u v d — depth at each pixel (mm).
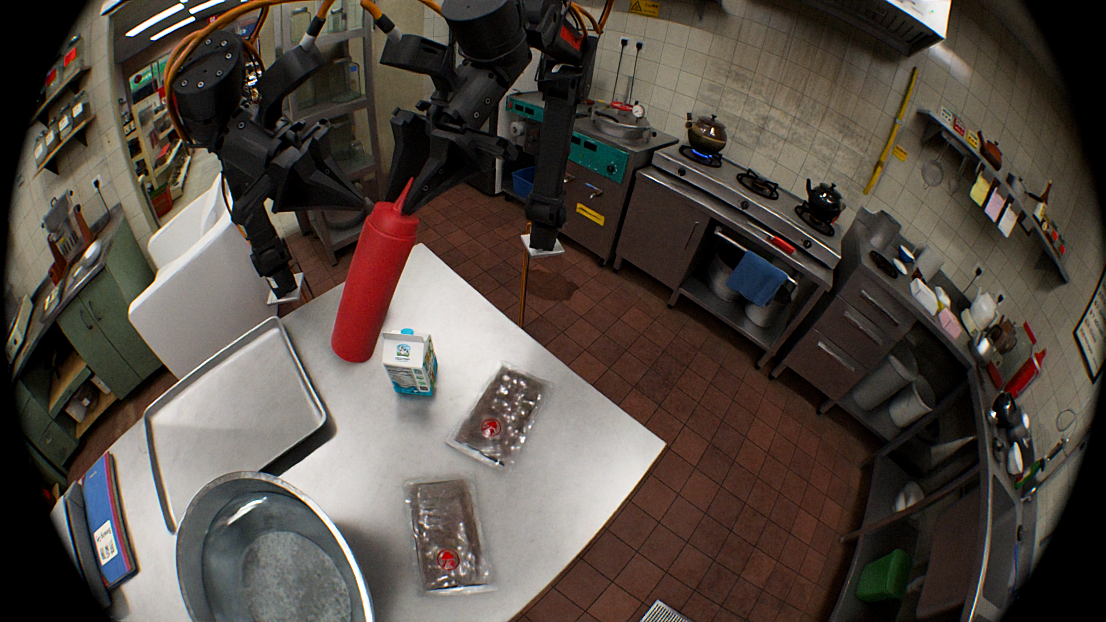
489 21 216
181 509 226
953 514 403
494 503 396
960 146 676
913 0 354
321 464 380
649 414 1472
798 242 1341
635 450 475
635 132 1701
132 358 788
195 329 977
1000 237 681
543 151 605
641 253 1913
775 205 1442
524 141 2166
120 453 203
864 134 1195
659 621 812
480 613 284
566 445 471
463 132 276
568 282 2031
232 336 1176
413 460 419
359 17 1462
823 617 690
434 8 237
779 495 1187
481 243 2194
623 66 1994
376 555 312
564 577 940
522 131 2172
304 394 448
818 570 881
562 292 1965
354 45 1543
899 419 1229
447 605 285
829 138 1361
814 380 1451
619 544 1045
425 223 2285
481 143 271
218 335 1101
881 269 1041
